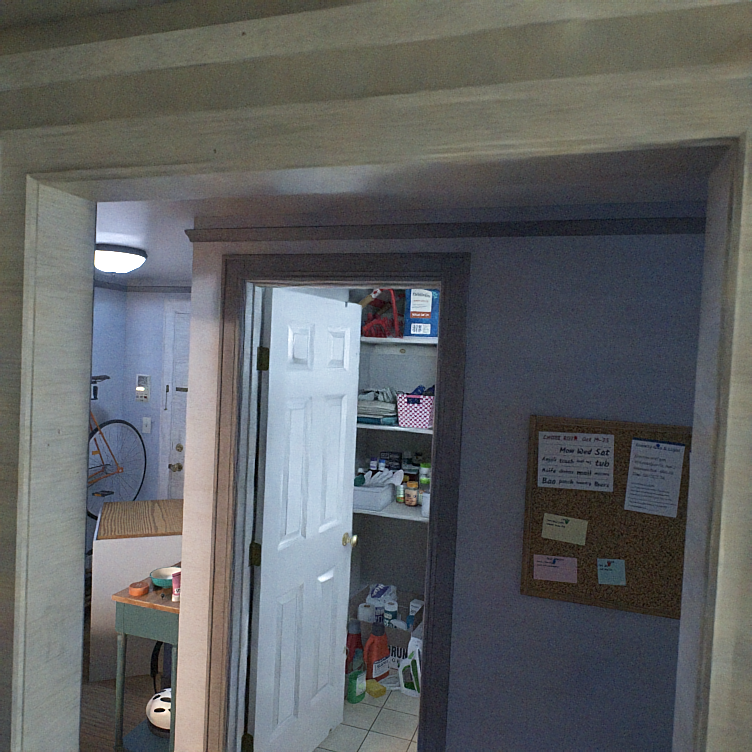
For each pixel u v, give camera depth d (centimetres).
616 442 181.9
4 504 97.2
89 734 282.8
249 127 82.4
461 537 198.4
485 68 73.8
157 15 88.2
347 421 287.6
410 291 324.5
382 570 395.1
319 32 78.9
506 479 193.6
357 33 77.6
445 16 73.8
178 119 85.3
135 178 90.0
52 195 97.9
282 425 241.7
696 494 73.3
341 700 297.9
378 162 78.1
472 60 74.3
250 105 83.8
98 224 251.6
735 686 65.4
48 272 97.9
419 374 385.3
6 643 97.6
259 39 81.6
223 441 223.9
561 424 186.7
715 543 65.8
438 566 199.5
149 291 446.6
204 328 227.2
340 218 209.7
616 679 184.3
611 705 184.9
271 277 216.3
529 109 71.0
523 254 190.8
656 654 180.7
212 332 226.2
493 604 195.5
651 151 69.0
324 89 80.3
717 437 66.6
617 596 182.5
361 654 352.4
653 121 67.1
